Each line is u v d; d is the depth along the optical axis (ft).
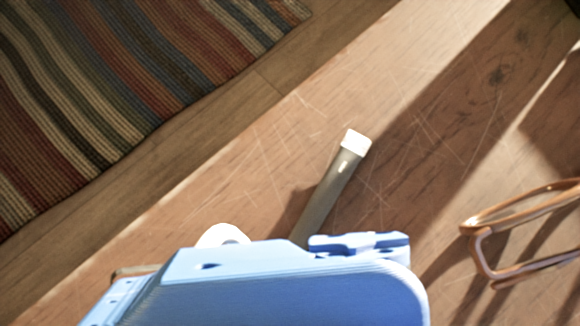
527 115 0.930
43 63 4.134
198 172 0.879
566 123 0.928
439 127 0.917
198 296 0.328
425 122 0.919
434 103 0.932
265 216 0.857
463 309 0.820
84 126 3.968
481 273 0.747
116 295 0.397
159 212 0.853
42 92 4.057
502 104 0.935
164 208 0.856
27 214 3.740
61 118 3.991
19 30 4.218
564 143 0.915
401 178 0.885
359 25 4.360
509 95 0.941
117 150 3.906
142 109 4.024
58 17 4.270
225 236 0.478
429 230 0.859
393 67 0.952
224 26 4.283
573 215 0.875
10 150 3.897
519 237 0.860
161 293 0.329
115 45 4.207
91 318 0.357
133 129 3.966
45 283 3.624
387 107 0.926
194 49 4.207
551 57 0.969
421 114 0.924
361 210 0.865
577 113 0.935
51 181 3.822
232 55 4.198
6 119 3.977
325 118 0.916
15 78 4.086
